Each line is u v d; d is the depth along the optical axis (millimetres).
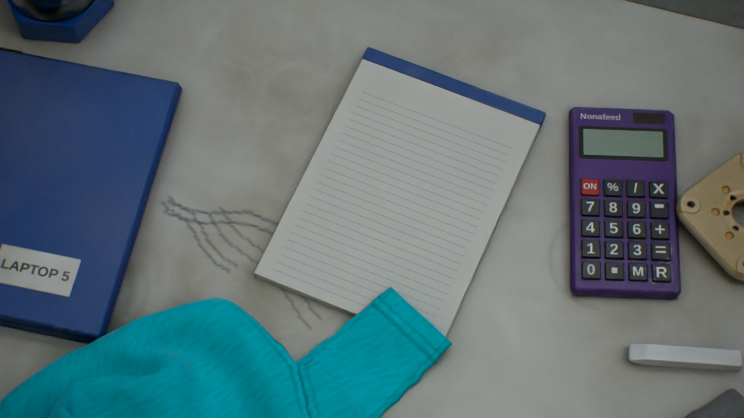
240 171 1287
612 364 1219
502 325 1232
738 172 1267
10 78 1298
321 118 1307
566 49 1334
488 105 1302
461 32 1340
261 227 1267
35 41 1337
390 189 1271
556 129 1302
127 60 1330
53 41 1336
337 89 1318
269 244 1252
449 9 1350
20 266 1229
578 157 1278
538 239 1262
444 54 1332
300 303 1240
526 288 1245
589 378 1214
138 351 1194
